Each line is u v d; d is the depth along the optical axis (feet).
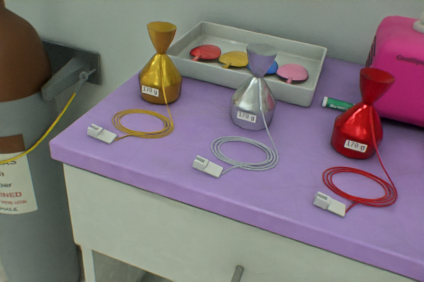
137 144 1.543
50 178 3.155
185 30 2.713
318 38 2.436
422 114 1.730
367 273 1.312
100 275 2.064
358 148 1.547
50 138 3.014
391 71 1.684
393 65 1.669
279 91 1.906
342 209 1.335
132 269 2.510
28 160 2.922
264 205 1.332
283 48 2.396
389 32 1.734
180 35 2.745
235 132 1.676
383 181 1.483
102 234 1.710
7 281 4.096
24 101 2.685
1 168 2.873
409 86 1.690
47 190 3.175
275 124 1.759
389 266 1.245
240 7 2.505
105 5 2.828
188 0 2.599
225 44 2.446
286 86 1.881
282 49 2.401
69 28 3.035
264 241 1.400
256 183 1.420
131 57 2.974
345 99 2.018
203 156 1.520
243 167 1.476
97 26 2.940
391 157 1.634
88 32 2.994
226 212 1.369
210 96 1.911
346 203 1.378
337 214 1.319
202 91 1.945
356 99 2.030
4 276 4.135
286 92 1.896
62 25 3.043
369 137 1.533
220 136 1.641
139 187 1.458
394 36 1.680
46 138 2.970
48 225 3.345
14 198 3.043
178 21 2.698
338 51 2.434
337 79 2.206
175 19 2.698
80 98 3.358
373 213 1.350
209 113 1.782
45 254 3.482
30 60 2.637
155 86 1.739
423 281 1.230
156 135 1.595
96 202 1.614
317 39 2.441
